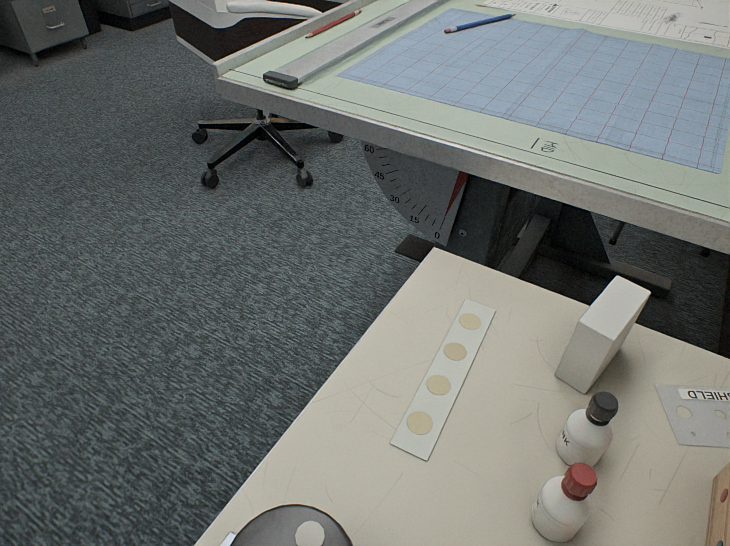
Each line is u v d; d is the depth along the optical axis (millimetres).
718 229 490
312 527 306
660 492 393
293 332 1607
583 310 534
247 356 1537
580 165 560
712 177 544
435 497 391
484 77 735
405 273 1807
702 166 558
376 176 865
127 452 1309
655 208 511
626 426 435
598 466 409
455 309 535
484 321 521
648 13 967
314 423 437
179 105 2796
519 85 715
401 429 431
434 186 811
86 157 2390
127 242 1931
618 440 425
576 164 551
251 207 2097
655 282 1689
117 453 1307
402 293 552
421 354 492
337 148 2451
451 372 474
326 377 1482
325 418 441
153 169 2311
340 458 414
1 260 1854
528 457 415
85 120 2667
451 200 804
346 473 405
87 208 2091
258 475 403
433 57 792
